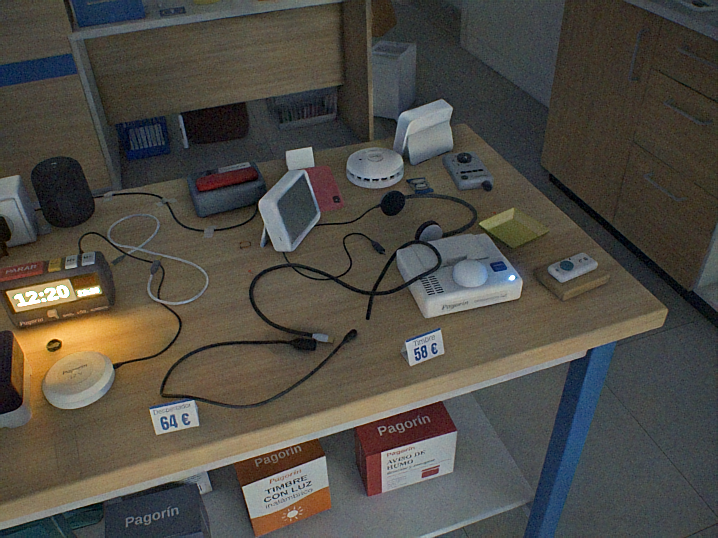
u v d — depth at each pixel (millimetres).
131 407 786
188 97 2926
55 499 706
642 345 1981
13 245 1067
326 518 1323
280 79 3022
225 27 2795
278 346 862
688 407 1783
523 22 3412
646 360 1931
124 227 1104
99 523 1327
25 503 694
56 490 699
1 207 1012
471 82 3667
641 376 1881
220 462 842
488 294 889
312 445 1243
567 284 918
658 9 1834
